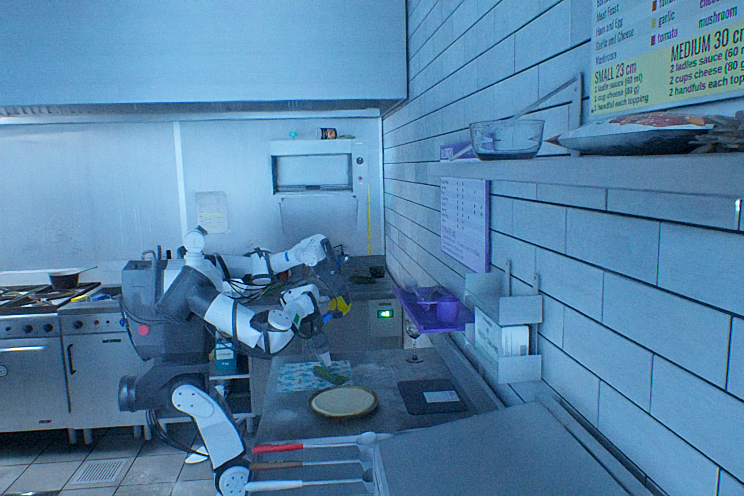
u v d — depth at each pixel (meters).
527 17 1.253
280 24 2.685
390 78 2.779
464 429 1.082
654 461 0.838
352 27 2.723
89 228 3.780
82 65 2.616
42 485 2.895
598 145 0.554
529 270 1.308
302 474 1.340
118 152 3.727
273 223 3.910
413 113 2.700
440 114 2.138
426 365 2.059
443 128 2.101
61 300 3.414
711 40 0.660
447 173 0.912
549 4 1.135
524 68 1.288
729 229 0.669
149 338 1.673
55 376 3.131
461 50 1.807
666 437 0.807
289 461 1.330
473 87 1.691
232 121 3.777
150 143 3.741
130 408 1.727
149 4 2.608
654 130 0.459
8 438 3.425
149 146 3.743
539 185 1.228
